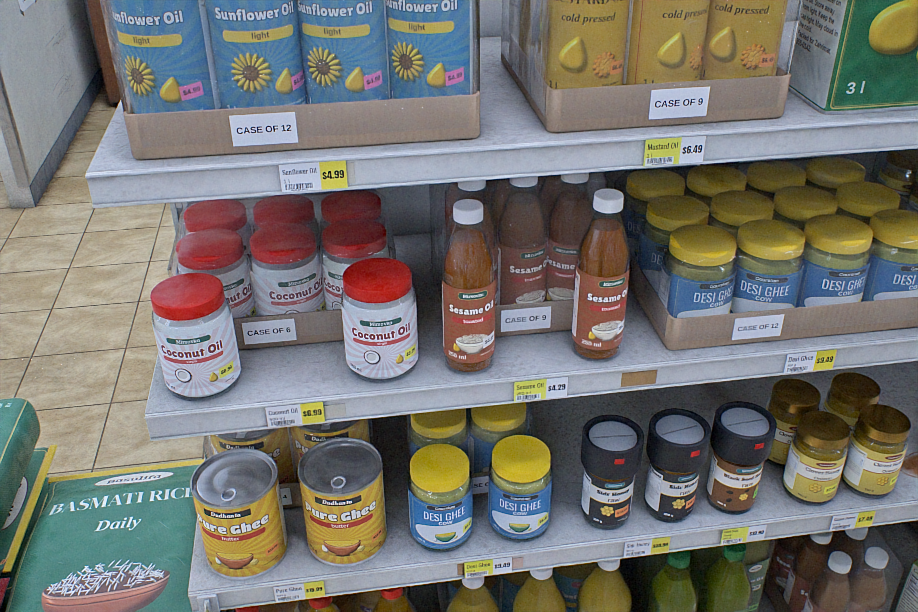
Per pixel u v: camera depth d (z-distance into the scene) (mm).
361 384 1020
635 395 1455
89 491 1859
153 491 1831
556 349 1075
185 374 972
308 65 849
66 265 3588
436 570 1171
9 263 3605
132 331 3185
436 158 874
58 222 3908
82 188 4202
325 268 1063
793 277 1045
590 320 1024
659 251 1109
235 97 842
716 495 1226
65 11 4808
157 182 843
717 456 1202
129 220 3919
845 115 938
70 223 3899
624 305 1027
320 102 859
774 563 1528
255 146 860
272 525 1128
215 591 1129
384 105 857
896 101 943
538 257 1052
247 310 1072
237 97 841
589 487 1185
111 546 1703
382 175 874
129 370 2988
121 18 796
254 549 1122
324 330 1080
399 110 862
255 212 1113
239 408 987
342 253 1042
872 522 1256
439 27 829
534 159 890
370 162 865
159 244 3731
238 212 1114
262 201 1139
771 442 1169
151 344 3115
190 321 955
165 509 1786
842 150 938
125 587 1622
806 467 1213
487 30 1198
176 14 794
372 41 835
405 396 1017
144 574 1649
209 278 984
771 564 1539
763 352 1067
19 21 4056
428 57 842
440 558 1169
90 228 3858
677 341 1063
